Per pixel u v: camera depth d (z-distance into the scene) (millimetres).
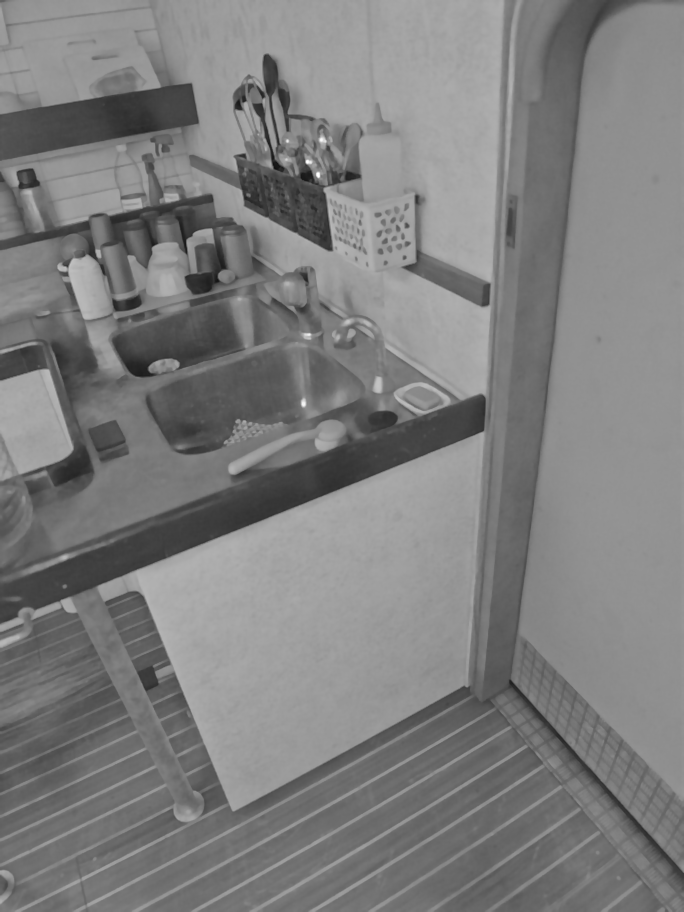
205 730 1347
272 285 1803
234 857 1471
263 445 1223
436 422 1195
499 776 1578
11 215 2194
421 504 1315
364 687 1557
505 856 1423
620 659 1292
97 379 1512
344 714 1576
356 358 1484
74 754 1719
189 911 1381
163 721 1785
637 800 1395
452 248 1161
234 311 1884
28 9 2096
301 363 1603
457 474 1322
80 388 1482
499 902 1347
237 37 1684
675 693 1174
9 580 931
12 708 1853
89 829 1547
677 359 931
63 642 2045
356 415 1283
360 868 1431
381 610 1431
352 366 1453
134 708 1276
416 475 1264
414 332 1388
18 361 1648
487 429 1282
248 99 1528
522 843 1443
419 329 1365
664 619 1138
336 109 1357
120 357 1611
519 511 1374
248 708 1379
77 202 2366
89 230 2222
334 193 1219
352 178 1349
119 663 1196
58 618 2132
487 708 1736
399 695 1656
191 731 1753
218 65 1876
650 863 1377
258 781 1545
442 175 1112
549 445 1271
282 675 1378
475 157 1019
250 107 1536
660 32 775
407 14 1039
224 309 1870
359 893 1387
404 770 1614
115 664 1192
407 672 1617
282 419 1630
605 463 1144
